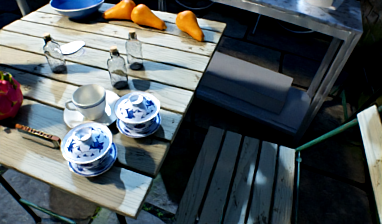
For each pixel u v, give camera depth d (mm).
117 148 434
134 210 356
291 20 903
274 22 2326
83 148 354
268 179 696
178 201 1097
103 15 775
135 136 433
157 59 639
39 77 562
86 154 352
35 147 421
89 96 484
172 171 1207
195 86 569
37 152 414
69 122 451
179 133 1382
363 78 1673
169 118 493
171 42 705
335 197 1141
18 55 625
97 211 1034
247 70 1427
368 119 591
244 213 620
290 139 1396
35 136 411
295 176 1220
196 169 708
